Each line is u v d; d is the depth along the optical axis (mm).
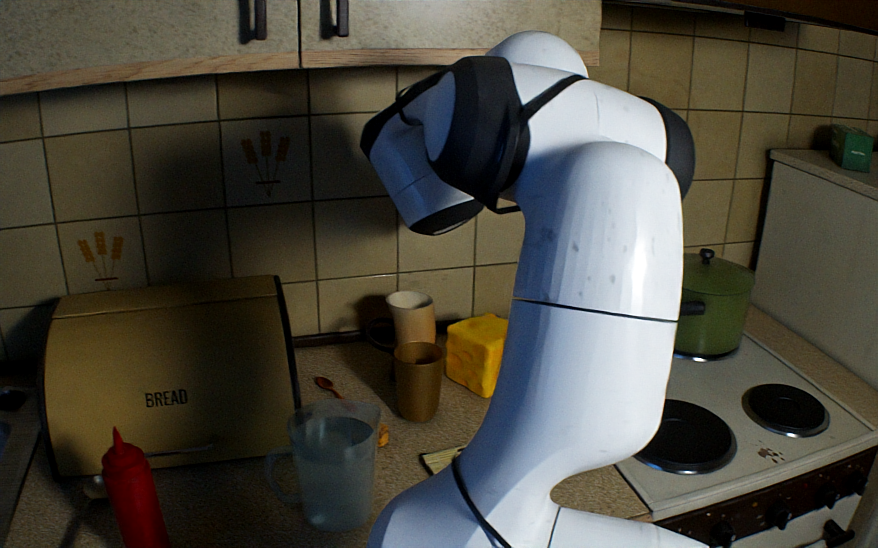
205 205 1122
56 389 868
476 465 413
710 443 942
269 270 1194
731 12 1055
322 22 761
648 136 468
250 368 938
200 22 728
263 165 1121
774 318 1360
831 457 905
